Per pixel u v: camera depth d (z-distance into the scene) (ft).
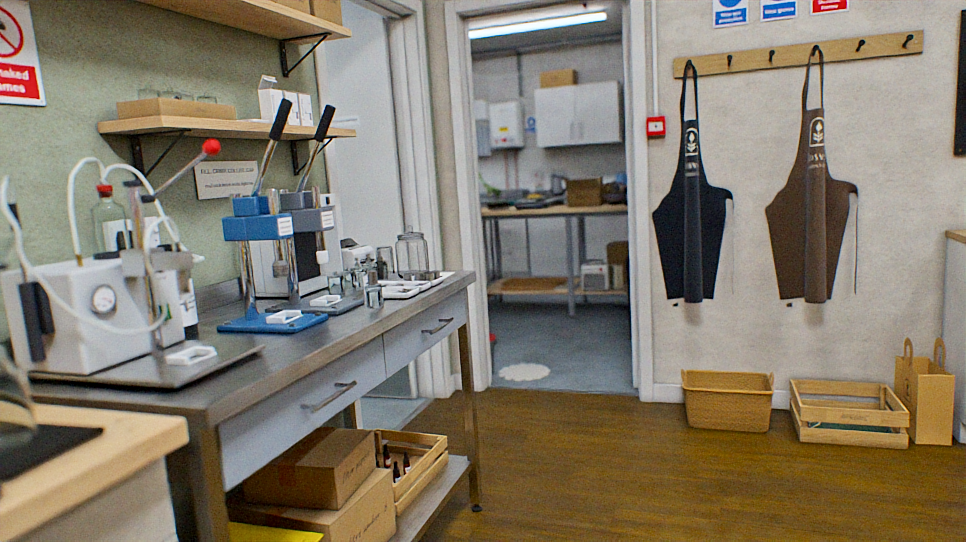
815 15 8.945
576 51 22.623
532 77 23.297
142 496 3.115
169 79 5.608
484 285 11.655
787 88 9.215
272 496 5.440
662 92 9.786
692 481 7.947
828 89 9.046
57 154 4.631
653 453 8.768
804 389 9.750
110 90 5.049
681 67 9.578
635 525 7.073
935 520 6.803
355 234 11.227
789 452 8.540
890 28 8.680
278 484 5.402
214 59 6.126
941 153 8.731
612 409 10.411
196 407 3.319
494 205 17.209
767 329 9.869
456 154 11.016
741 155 9.569
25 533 2.579
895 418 8.385
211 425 3.334
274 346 4.430
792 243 9.520
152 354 4.063
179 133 5.393
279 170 7.046
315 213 5.365
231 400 3.476
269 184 6.882
